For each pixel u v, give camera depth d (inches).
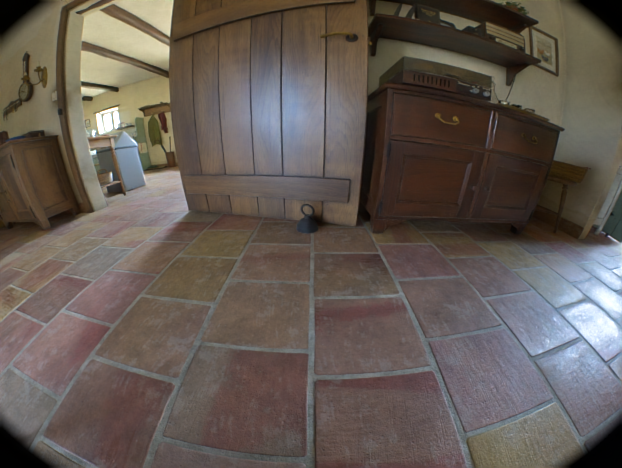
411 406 10.28
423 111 25.49
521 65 24.18
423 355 14.64
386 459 6.58
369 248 32.83
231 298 21.93
